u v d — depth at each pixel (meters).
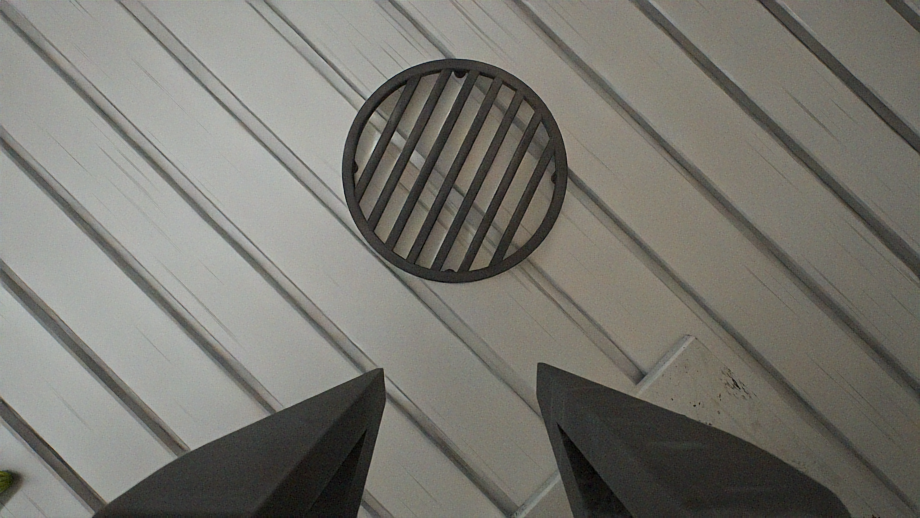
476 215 0.360
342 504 0.111
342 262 0.346
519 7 0.366
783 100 0.354
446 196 0.335
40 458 0.340
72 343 0.349
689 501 0.069
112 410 0.340
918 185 0.353
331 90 0.350
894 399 0.347
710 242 0.349
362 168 0.348
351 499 0.114
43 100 0.348
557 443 0.126
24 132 0.347
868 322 0.349
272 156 0.348
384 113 0.350
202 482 0.078
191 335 0.344
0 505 0.337
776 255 0.359
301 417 0.104
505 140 0.350
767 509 0.068
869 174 0.352
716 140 0.352
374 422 0.132
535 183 0.336
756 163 0.352
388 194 0.334
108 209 0.345
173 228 0.345
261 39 0.351
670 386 0.333
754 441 0.332
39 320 0.343
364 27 0.352
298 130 0.349
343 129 0.349
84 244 0.344
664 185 0.350
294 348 0.343
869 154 0.353
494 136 0.337
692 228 0.350
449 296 0.346
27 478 0.338
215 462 0.084
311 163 0.348
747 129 0.353
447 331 0.345
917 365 0.348
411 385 0.343
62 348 0.341
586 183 0.350
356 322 0.344
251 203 0.347
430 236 0.347
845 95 0.354
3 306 0.342
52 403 0.340
